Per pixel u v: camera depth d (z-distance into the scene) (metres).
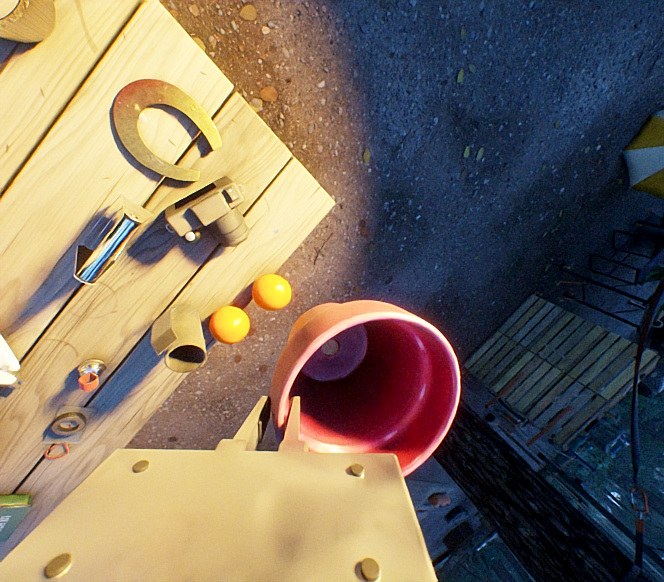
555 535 1.488
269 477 0.122
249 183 0.508
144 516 0.104
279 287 0.560
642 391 8.366
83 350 0.522
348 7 1.090
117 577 0.085
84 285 0.473
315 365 0.308
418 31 1.238
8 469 0.569
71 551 0.091
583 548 1.429
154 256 0.498
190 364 0.495
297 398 0.210
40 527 0.099
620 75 1.927
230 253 0.554
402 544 0.096
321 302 1.744
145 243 0.482
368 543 0.096
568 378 2.410
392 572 0.088
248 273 0.591
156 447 1.734
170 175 0.439
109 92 0.378
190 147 0.453
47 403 0.540
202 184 0.476
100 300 0.494
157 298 0.535
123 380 0.584
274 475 0.123
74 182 0.406
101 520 0.102
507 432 4.475
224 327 0.547
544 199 2.233
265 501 0.111
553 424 2.330
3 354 0.451
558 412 2.436
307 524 0.102
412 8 1.185
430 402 0.242
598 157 2.281
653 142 2.244
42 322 0.472
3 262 0.414
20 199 0.390
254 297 0.568
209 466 0.127
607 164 2.384
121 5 0.347
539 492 1.627
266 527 0.101
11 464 0.567
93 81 0.367
